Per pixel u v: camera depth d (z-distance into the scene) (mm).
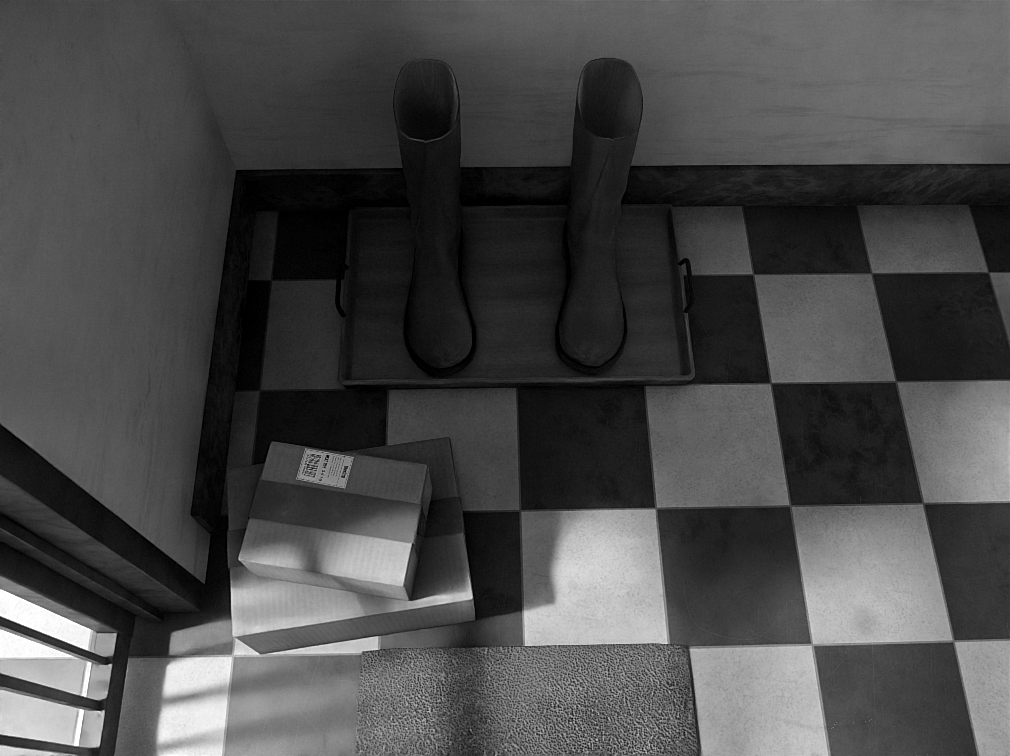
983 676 1243
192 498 1240
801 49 1264
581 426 1397
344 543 1072
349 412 1403
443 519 1176
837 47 1262
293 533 1076
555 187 1518
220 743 1197
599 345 1391
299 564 1060
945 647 1259
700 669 1244
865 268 1525
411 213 1396
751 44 1254
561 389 1423
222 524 1325
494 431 1392
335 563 1061
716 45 1255
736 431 1396
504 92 1331
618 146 1192
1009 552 1318
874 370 1443
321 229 1548
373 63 1273
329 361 1440
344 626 1160
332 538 1074
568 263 1479
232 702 1220
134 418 1040
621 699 1220
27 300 799
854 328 1475
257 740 1200
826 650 1256
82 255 910
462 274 1504
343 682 1232
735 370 1441
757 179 1508
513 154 1458
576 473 1364
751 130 1416
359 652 1250
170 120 1171
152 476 1093
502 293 1489
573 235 1419
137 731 1203
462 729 1202
